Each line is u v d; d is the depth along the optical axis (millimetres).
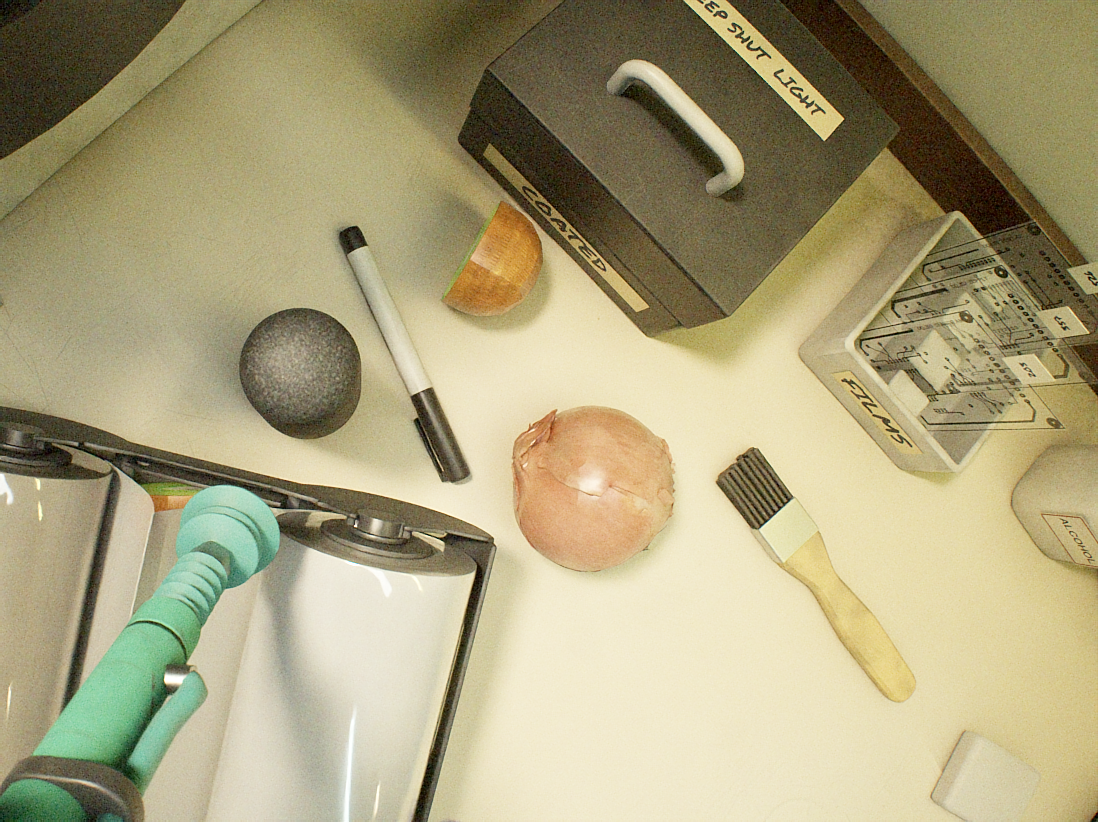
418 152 421
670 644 404
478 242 365
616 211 343
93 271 398
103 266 399
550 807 389
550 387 413
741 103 346
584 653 400
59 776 142
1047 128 367
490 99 355
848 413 427
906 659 415
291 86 418
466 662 315
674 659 404
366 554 293
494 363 412
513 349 414
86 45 211
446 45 429
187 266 403
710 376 422
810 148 347
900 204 445
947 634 419
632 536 338
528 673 396
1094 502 373
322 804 276
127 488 346
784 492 411
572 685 397
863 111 352
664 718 400
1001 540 428
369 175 417
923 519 425
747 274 337
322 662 277
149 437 392
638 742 397
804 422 424
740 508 408
